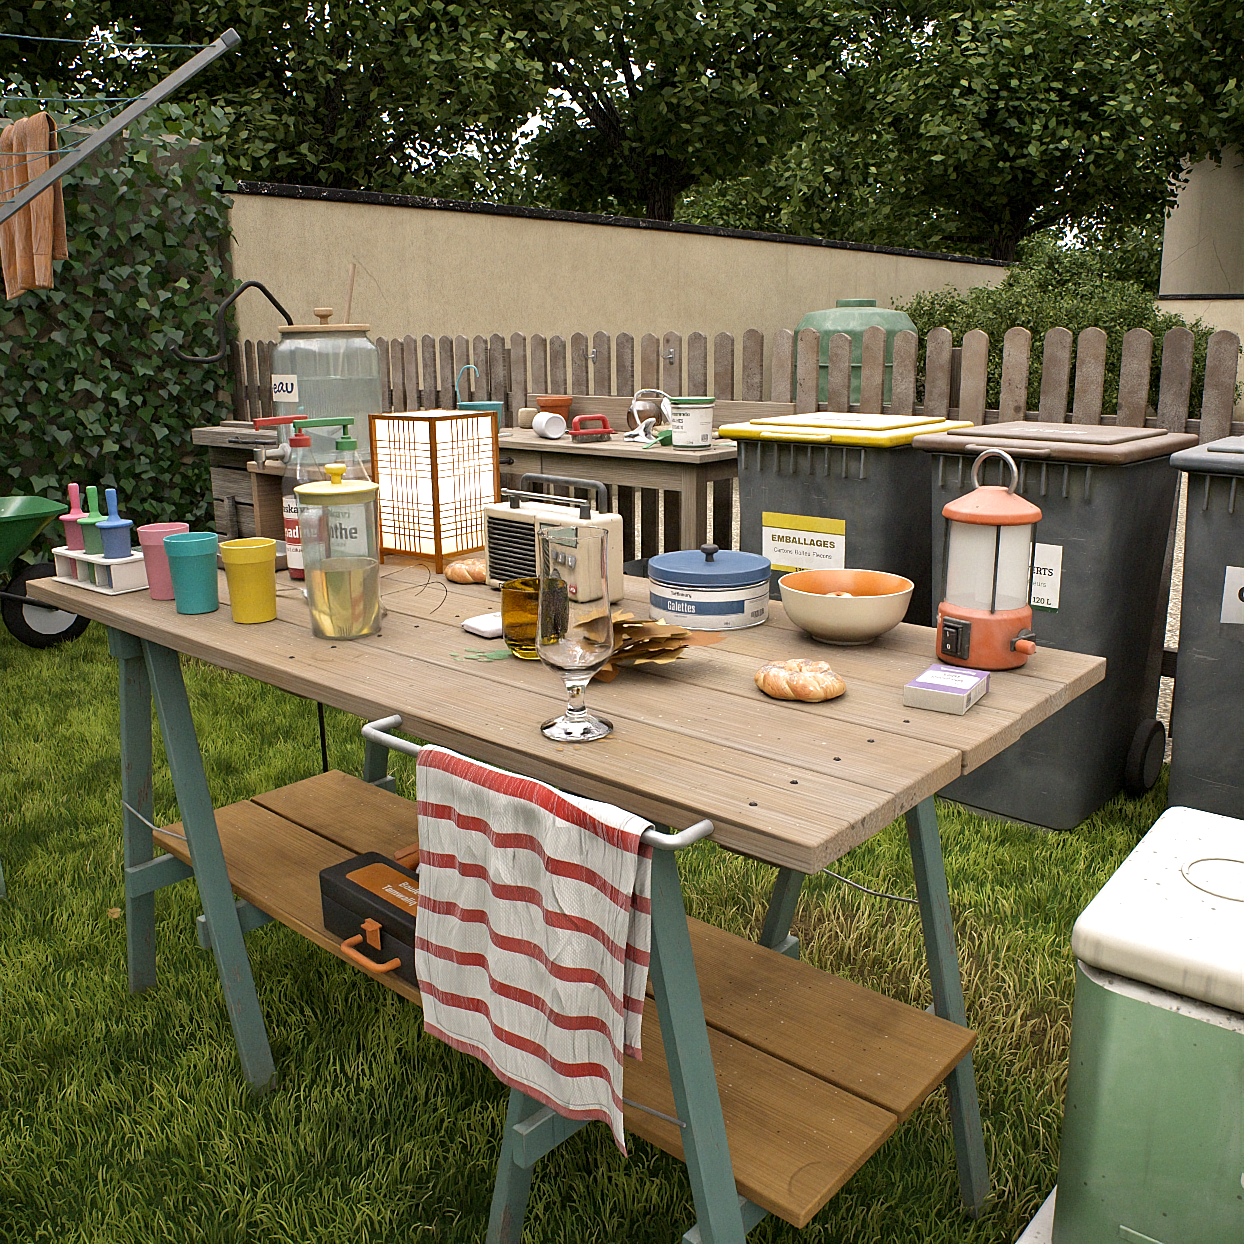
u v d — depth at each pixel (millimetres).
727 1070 1303
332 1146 1610
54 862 2484
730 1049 1343
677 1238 1439
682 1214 1475
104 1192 1509
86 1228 1423
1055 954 2096
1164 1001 816
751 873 2396
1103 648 2447
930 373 3273
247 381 5772
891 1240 1404
